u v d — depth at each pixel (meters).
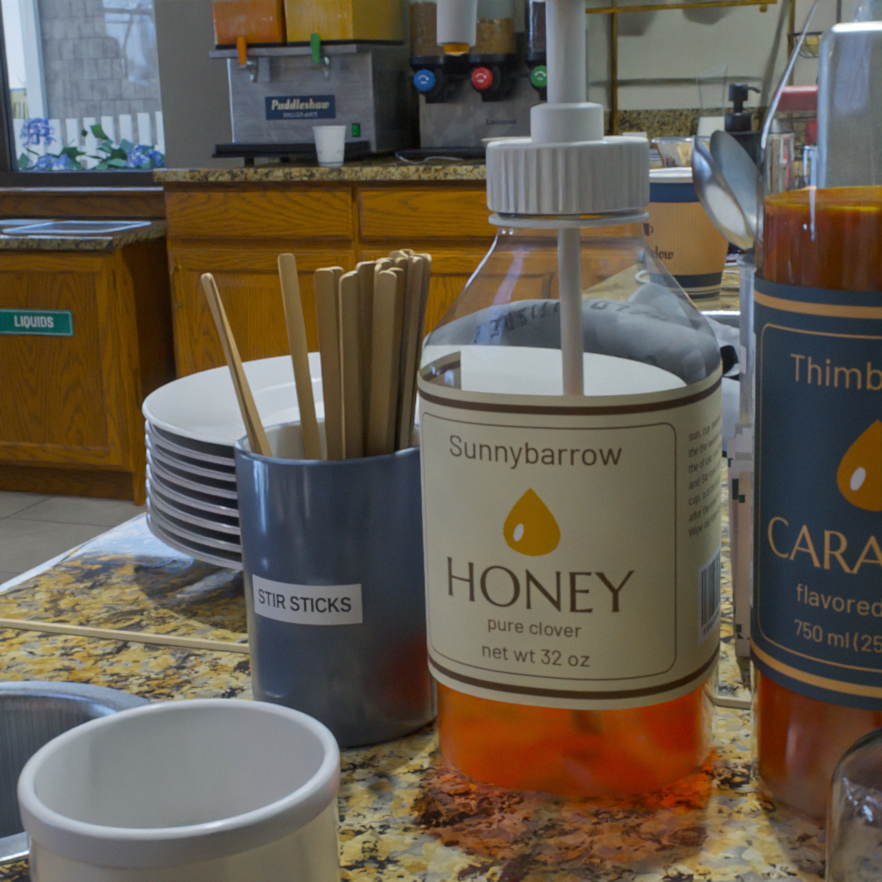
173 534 0.619
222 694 0.510
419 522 0.461
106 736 0.393
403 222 3.637
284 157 4.227
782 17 3.844
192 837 0.333
